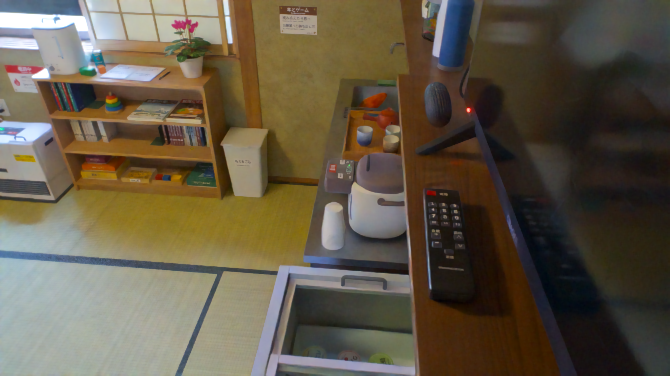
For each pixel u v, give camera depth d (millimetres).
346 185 1365
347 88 2452
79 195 2991
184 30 2433
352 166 1420
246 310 2226
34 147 2707
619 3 302
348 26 2523
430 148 709
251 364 1984
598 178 313
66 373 1942
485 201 616
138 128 3028
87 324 2149
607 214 298
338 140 1975
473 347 426
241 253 2556
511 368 409
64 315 2191
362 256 1380
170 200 2958
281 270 1308
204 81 2558
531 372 406
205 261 2501
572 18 371
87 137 2923
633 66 280
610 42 309
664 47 252
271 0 2483
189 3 2572
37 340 2075
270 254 2553
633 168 273
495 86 583
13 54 2817
